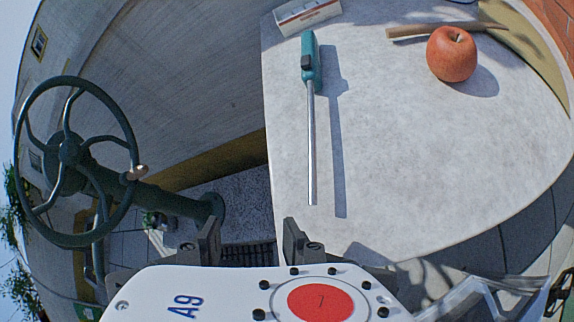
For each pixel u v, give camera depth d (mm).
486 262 594
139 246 1536
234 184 972
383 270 90
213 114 751
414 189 163
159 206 664
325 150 215
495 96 154
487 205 127
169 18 387
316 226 186
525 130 124
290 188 213
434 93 188
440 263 707
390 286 76
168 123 743
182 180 1255
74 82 345
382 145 192
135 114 651
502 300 436
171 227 944
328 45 284
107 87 501
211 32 457
